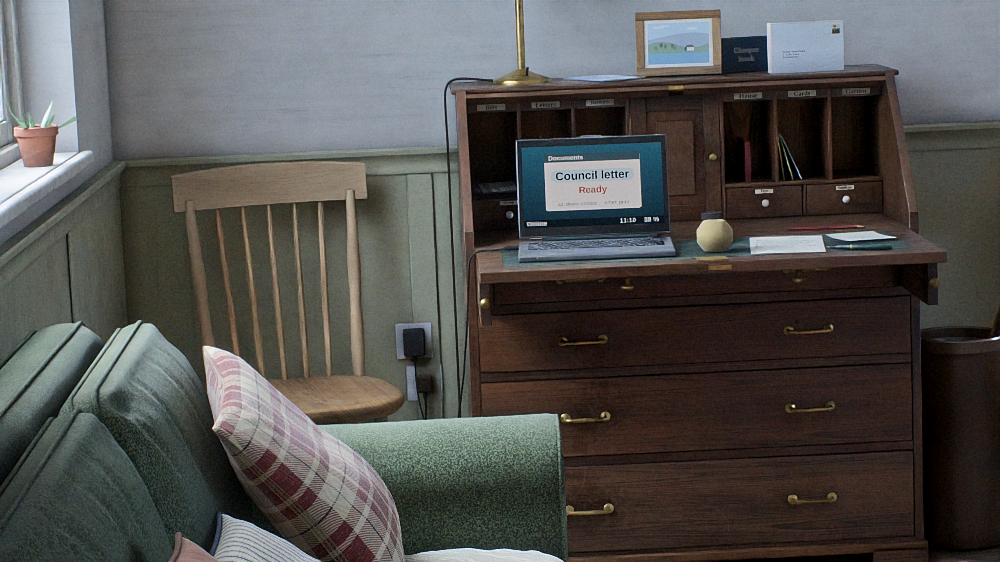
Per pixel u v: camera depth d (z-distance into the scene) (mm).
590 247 4941
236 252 5634
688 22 5436
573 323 5150
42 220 4424
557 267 4782
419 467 4034
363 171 5539
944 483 5521
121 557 2773
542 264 4829
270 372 5676
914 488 5230
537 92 5315
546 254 4868
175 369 3692
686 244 5034
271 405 3677
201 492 3447
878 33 5624
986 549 5534
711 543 5229
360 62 5593
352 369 5682
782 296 5161
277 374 5677
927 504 5562
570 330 5152
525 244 5033
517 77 5410
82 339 3815
